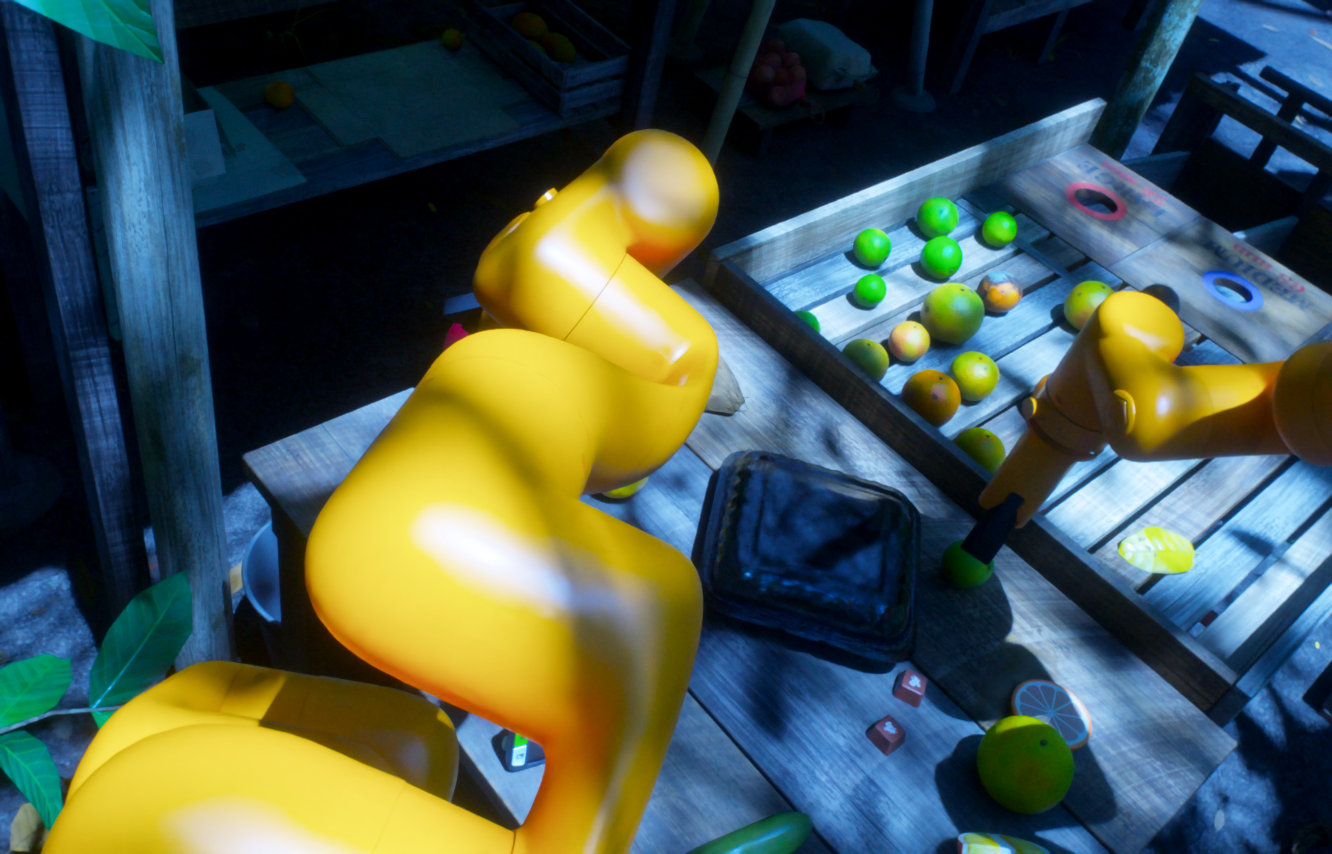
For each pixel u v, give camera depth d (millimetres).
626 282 629
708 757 1055
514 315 629
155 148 1036
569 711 395
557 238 619
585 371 513
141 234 1089
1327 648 2439
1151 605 1220
